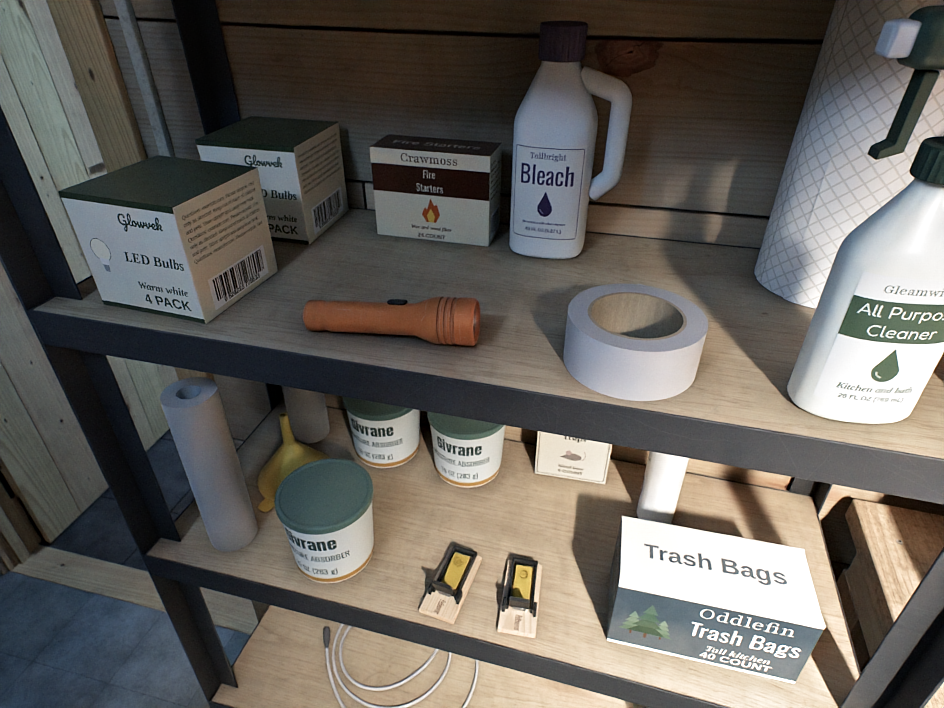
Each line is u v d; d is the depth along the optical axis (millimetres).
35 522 1877
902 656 598
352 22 738
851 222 568
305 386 572
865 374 446
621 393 495
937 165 378
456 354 553
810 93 573
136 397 2180
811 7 615
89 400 707
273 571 809
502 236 778
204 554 833
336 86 785
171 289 585
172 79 842
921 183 391
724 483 941
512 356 550
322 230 784
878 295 414
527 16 685
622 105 633
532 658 716
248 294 648
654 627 693
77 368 684
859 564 890
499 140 766
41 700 1546
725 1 630
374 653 1112
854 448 452
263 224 653
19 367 1736
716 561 691
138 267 583
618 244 757
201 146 715
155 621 1716
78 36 828
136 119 892
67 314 612
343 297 643
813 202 582
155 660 1624
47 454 1864
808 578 674
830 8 612
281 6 751
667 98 691
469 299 546
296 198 723
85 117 1830
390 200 753
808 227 592
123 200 544
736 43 647
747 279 676
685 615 669
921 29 343
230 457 768
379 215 768
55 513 1924
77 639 1676
